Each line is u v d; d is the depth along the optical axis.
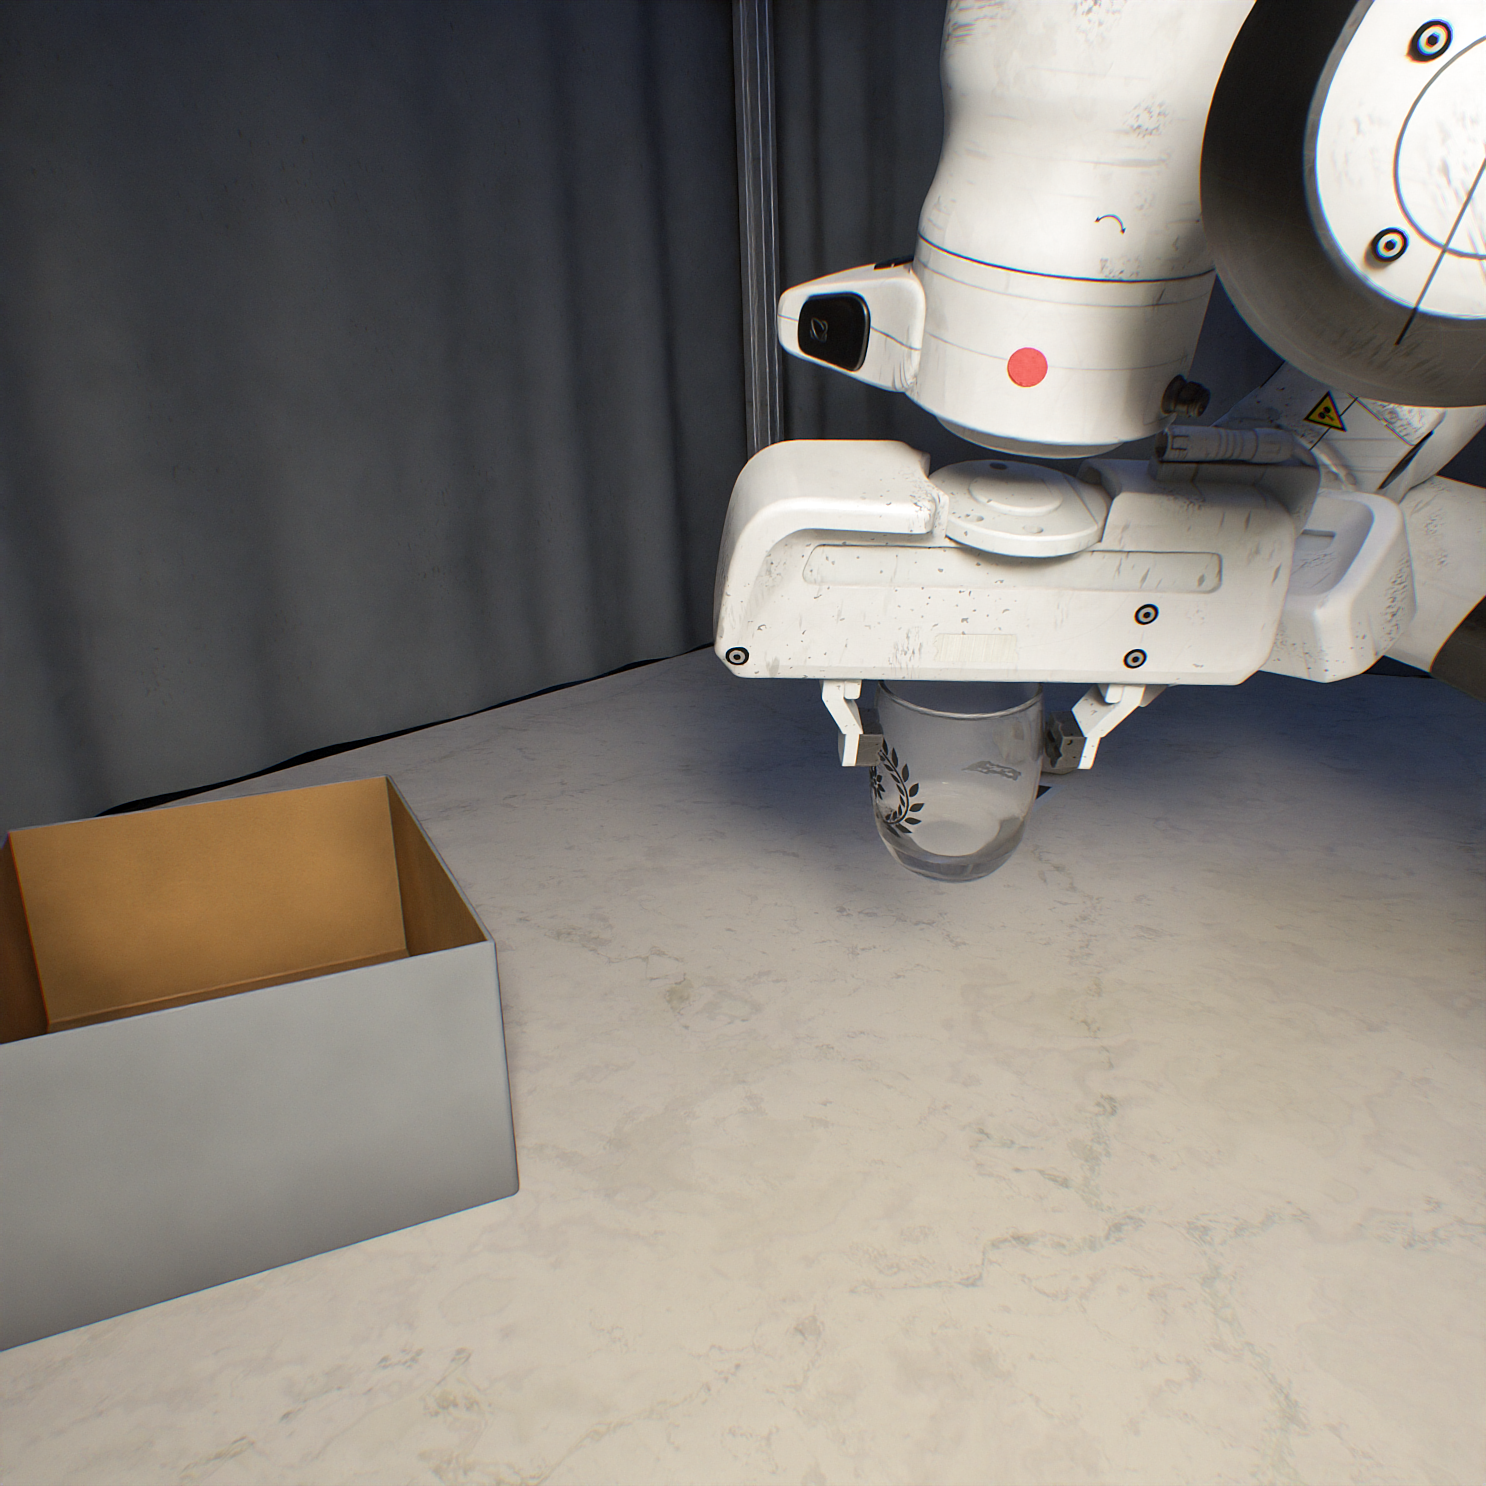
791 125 1.569
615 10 1.361
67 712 0.937
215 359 1.014
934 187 0.331
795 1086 0.528
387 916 0.674
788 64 1.552
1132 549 0.384
